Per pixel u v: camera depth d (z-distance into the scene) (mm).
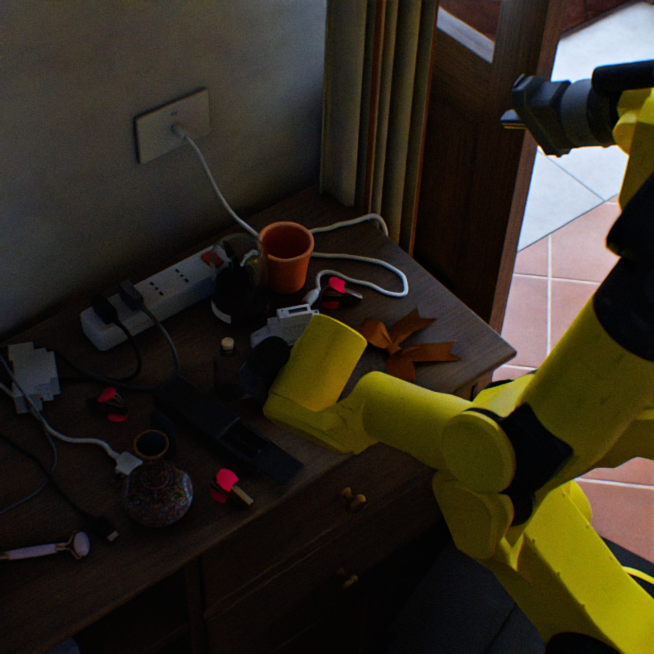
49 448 1666
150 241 1947
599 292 1041
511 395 1169
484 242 2167
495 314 2267
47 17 1568
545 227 2775
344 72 1807
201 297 1837
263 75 1878
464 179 2145
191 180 1920
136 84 1730
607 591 1755
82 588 1533
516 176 2016
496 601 1957
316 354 1337
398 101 1910
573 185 2867
